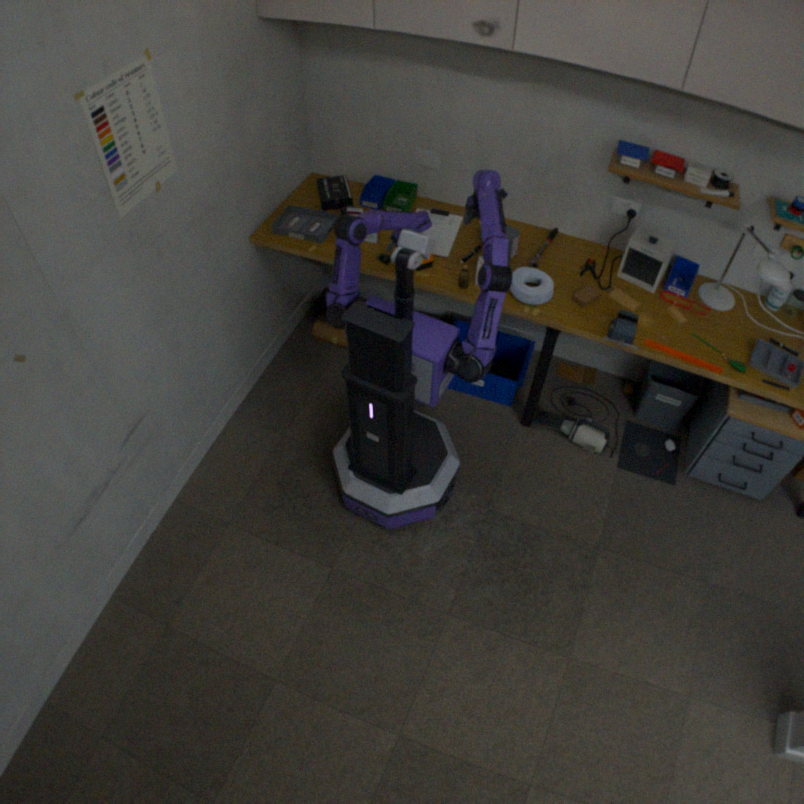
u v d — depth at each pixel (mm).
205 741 1934
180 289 2142
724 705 2010
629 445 2741
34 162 1342
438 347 1858
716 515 2517
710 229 2209
